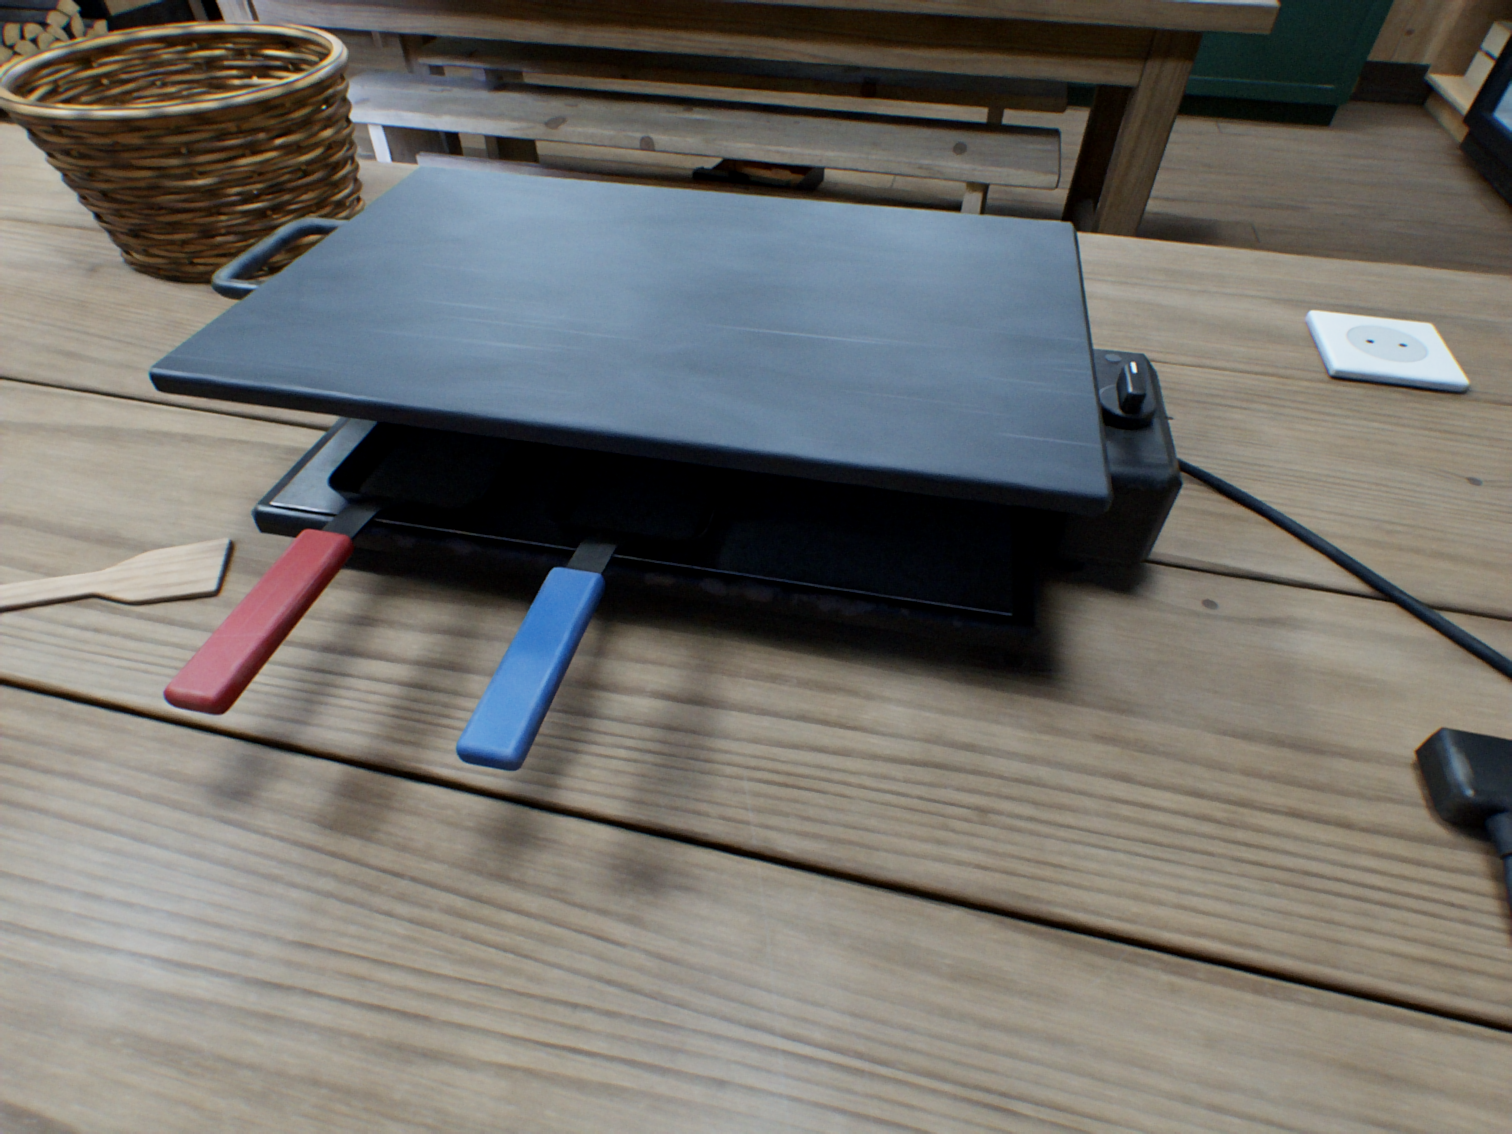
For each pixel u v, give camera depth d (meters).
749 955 0.302
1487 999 0.294
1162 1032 0.285
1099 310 0.642
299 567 0.350
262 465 0.500
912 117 1.884
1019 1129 0.265
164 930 0.307
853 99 3.431
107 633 0.407
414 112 1.889
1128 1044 0.283
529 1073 0.275
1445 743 0.343
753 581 0.395
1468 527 0.468
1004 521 0.421
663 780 0.352
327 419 0.533
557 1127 0.265
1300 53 3.042
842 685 0.388
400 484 0.438
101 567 0.439
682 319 0.400
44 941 0.304
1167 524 0.468
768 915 0.312
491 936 0.306
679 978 0.296
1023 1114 0.268
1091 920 0.313
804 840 0.334
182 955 0.301
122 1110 0.267
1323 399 0.557
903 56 1.616
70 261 0.687
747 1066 0.277
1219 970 0.300
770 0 1.531
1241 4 1.380
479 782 0.353
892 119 1.873
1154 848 0.332
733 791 0.349
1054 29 1.530
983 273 0.436
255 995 0.292
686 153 1.803
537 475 0.444
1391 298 0.658
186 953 0.301
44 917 0.310
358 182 0.716
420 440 0.465
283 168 0.627
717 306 0.409
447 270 0.434
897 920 0.311
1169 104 1.556
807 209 0.492
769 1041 0.282
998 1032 0.285
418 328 0.392
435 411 0.349
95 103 0.687
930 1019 0.288
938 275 0.434
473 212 0.486
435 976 0.296
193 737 0.366
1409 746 0.367
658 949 0.303
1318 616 0.420
